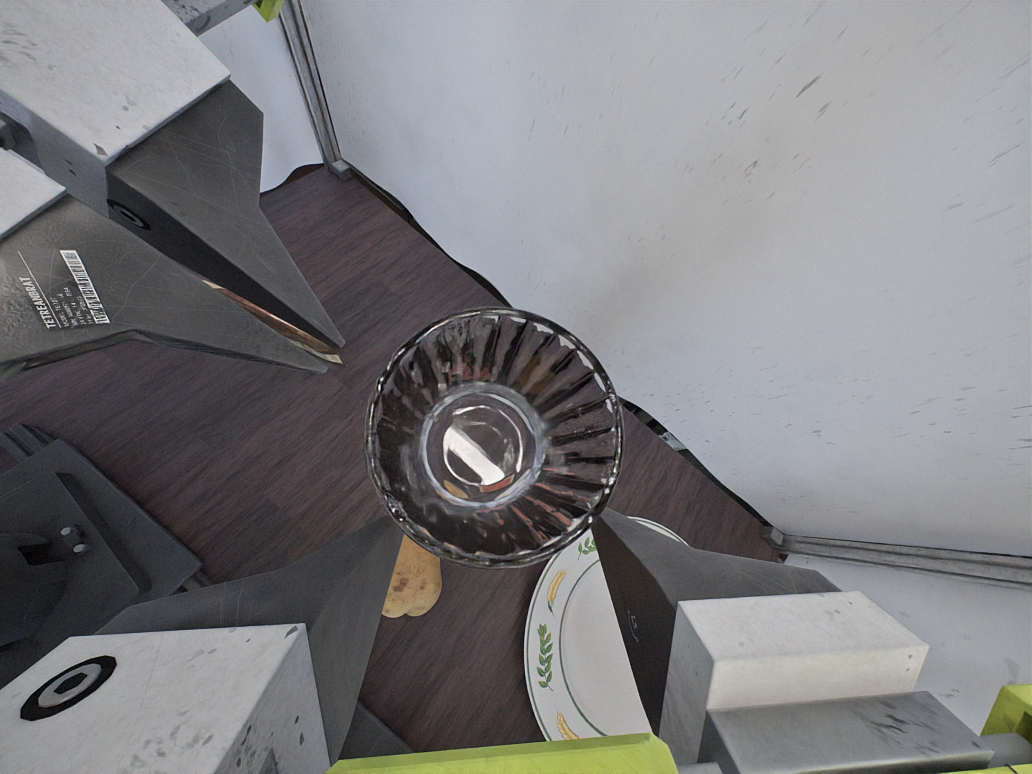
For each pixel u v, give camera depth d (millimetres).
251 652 52
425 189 457
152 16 70
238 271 89
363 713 308
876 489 352
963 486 294
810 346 298
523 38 263
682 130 240
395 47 337
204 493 353
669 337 372
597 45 233
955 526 327
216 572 334
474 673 360
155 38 70
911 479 319
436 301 495
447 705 346
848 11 169
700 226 281
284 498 369
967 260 204
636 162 270
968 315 220
